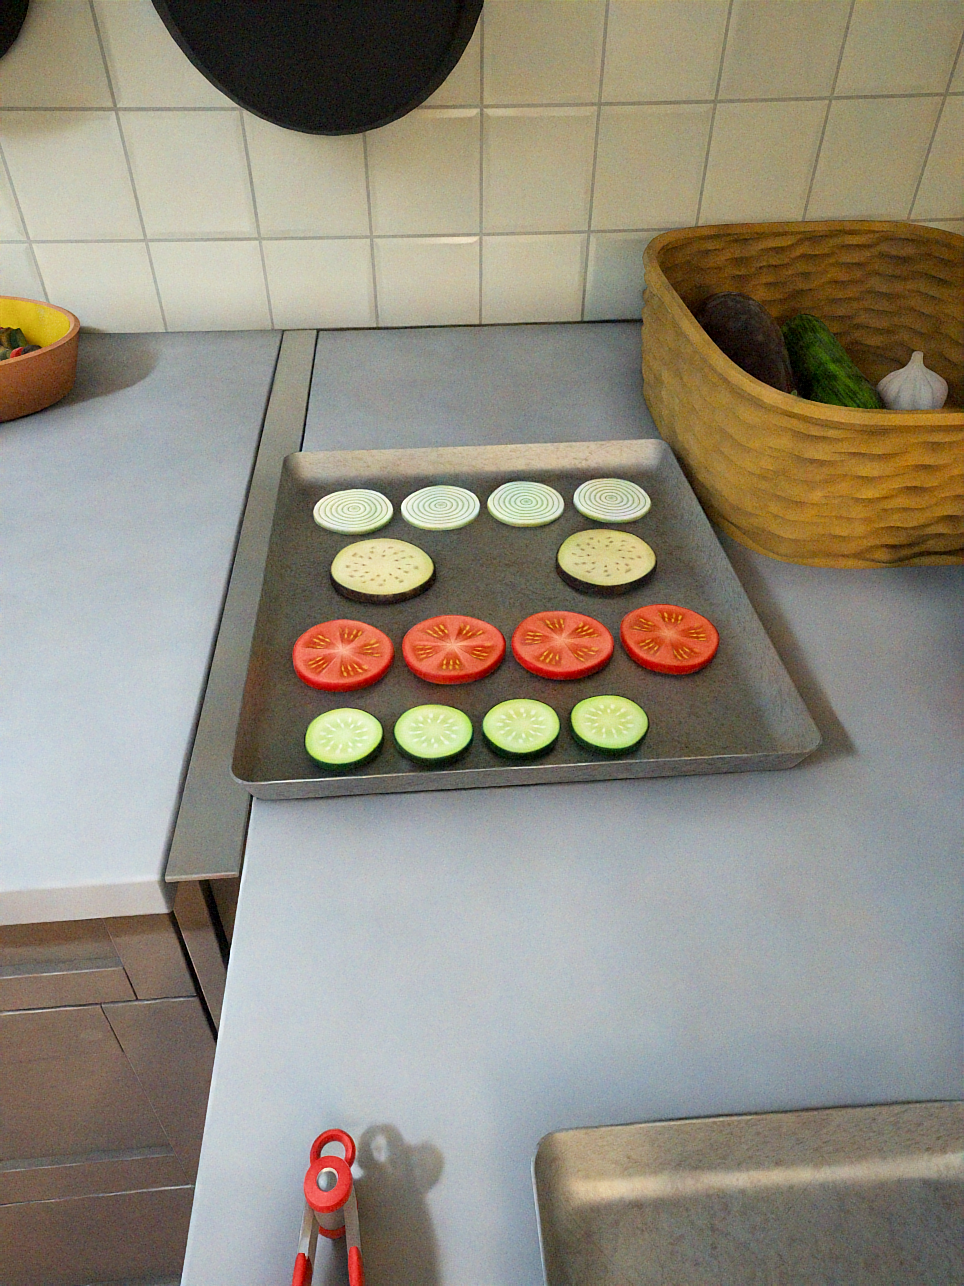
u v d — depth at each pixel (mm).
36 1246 820
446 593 594
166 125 831
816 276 863
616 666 538
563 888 420
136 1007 569
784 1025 370
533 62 822
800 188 908
